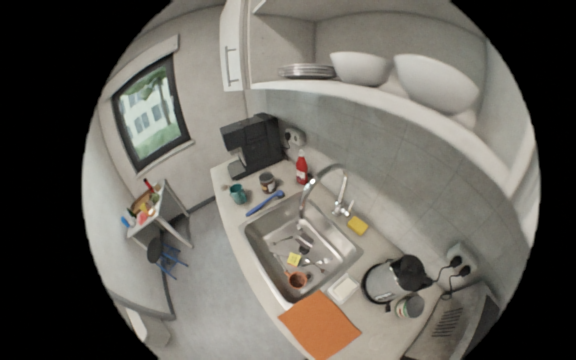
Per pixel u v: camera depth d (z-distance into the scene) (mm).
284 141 1011
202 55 706
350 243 580
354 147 533
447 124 76
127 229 492
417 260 298
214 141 1443
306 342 271
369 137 456
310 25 306
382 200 527
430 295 335
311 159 826
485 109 84
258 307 922
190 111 1021
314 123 658
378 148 446
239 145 733
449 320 137
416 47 159
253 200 745
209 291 926
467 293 157
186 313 623
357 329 301
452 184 265
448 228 304
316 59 425
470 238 225
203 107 1110
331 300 400
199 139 1284
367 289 395
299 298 517
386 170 457
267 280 448
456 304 171
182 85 772
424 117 93
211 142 1421
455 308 159
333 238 684
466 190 226
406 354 145
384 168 461
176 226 1414
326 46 355
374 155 473
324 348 251
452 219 286
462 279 241
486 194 163
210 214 1657
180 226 1430
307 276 608
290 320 336
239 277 1120
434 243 365
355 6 145
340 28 266
